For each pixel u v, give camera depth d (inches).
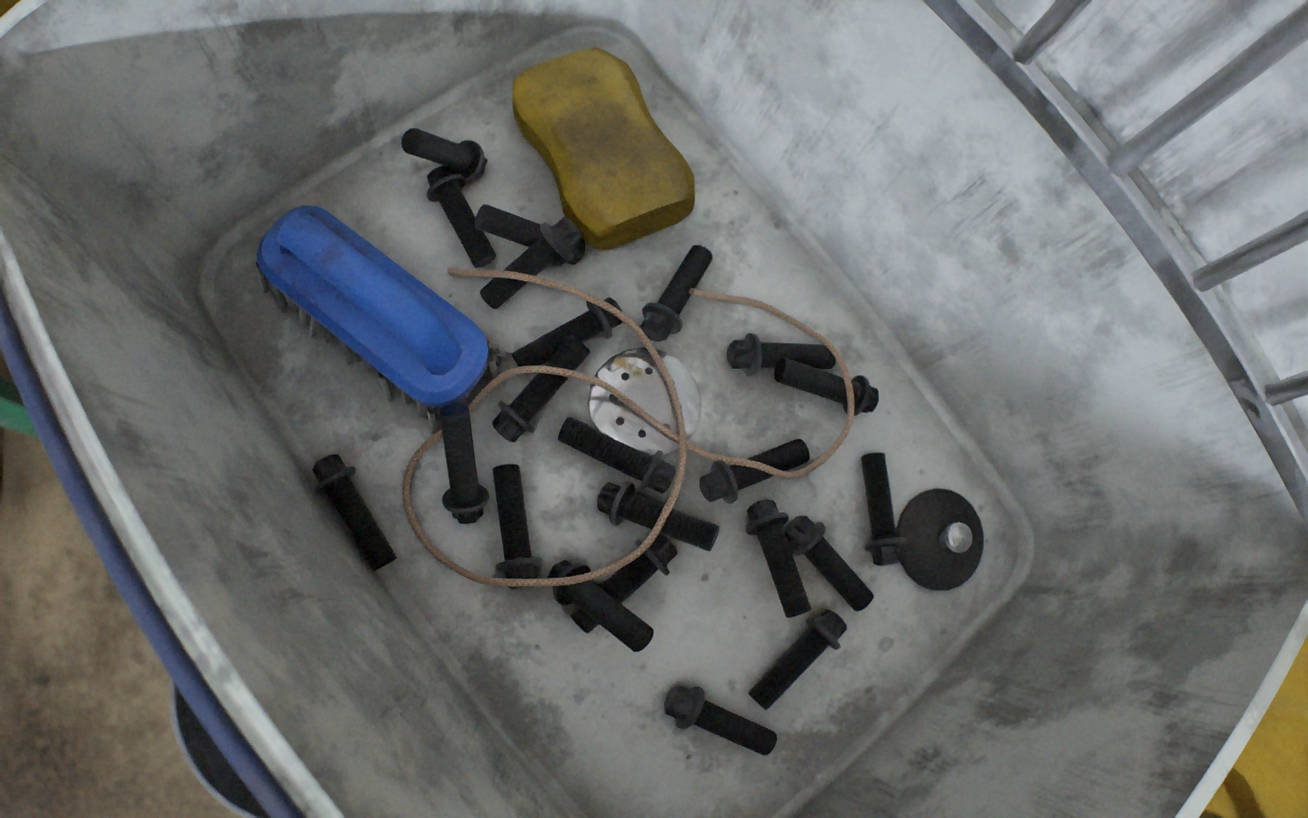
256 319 16.21
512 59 18.37
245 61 12.50
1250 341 9.52
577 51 16.99
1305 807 13.63
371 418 16.07
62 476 6.85
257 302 16.30
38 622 33.63
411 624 14.93
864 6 12.09
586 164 16.12
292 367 16.09
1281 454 8.86
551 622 15.61
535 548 15.92
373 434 16.00
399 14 14.31
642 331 16.67
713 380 17.23
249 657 7.39
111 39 9.83
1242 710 8.23
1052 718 11.76
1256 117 7.55
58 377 7.21
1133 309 11.21
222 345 15.50
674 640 15.84
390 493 15.78
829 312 18.00
